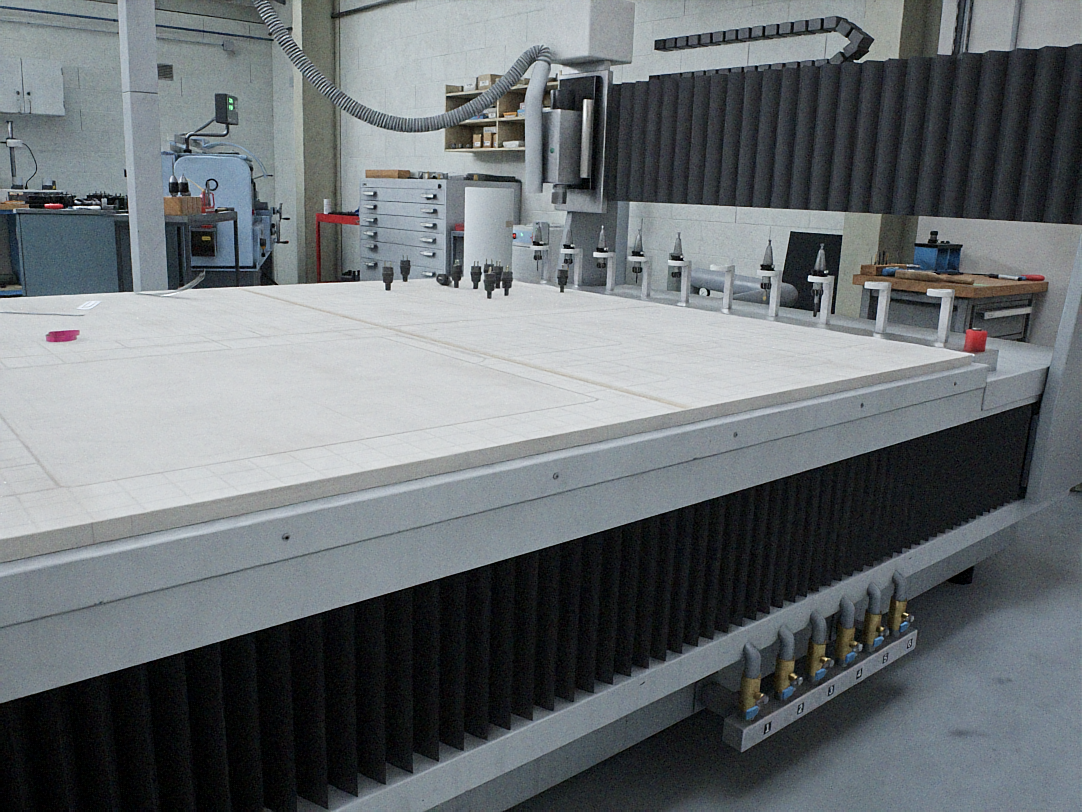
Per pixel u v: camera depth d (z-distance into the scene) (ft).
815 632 5.890
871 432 5.915
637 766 5.919
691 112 10.831
